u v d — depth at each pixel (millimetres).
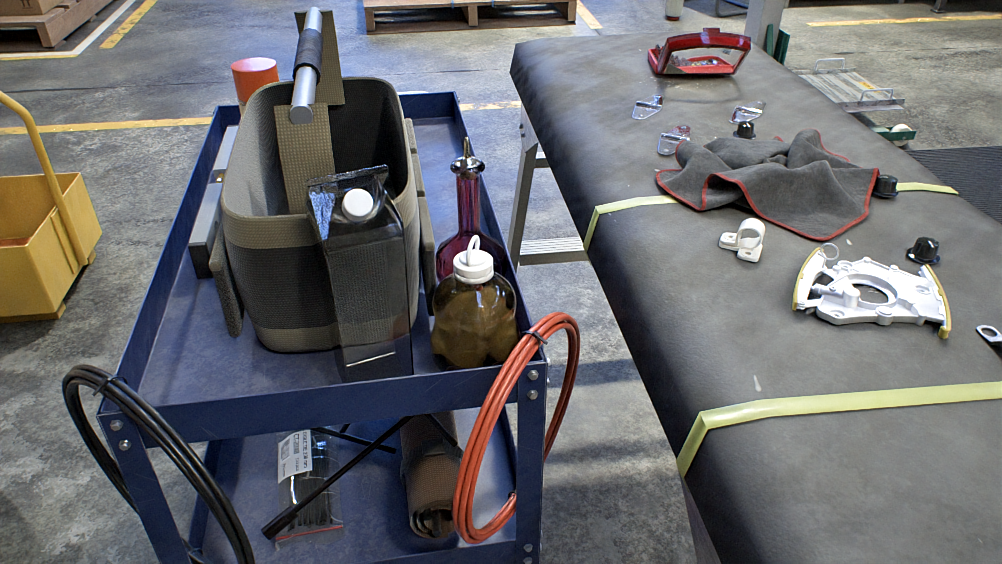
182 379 817
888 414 587
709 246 789
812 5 4525
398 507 1029
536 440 827
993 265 757
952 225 829
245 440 1132
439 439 1005
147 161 2714
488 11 4405
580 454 1555
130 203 2452
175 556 830
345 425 1129
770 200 838
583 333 1889
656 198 881
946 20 4255
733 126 1055
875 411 590
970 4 4549
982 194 2490
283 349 838
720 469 562
